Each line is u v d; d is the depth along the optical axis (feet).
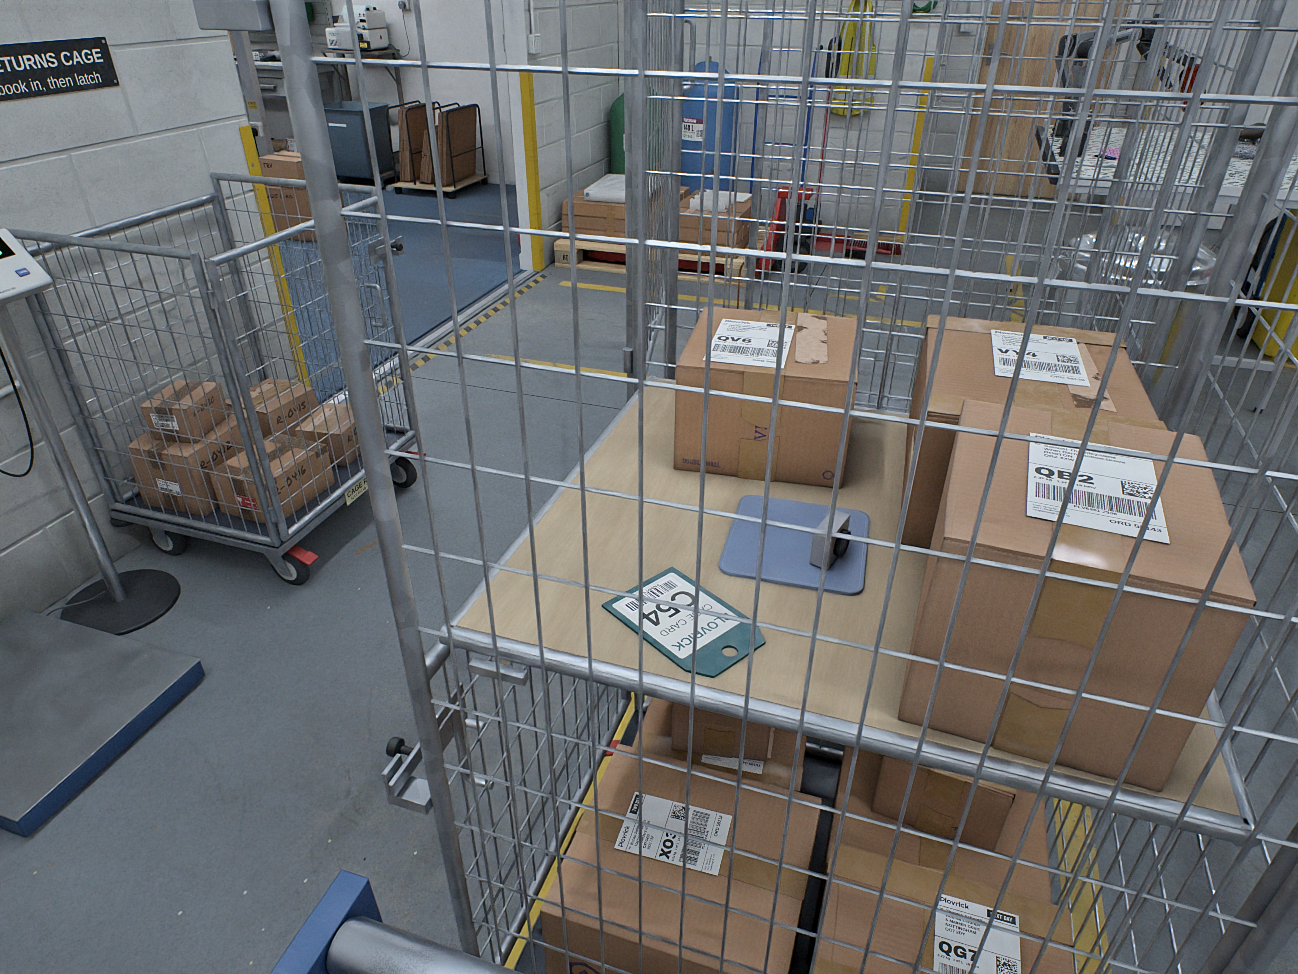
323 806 5.956
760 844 3.921
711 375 3.367
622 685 2.590
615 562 3.070
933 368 1.718
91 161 7.412
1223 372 12.505
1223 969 2.384
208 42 8.346
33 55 6.785
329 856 5.622
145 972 4.968
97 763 6.107
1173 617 1.962
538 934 4.557
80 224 7.417
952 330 3.538
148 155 7.931
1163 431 2.563
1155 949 5.121
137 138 7.808
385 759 6.313
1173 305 4.055
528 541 3.179
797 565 3.040
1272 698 6.897
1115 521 2.132
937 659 2.272
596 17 16.865
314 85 1.846
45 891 5.398
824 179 18.199
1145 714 2.118
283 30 1.773
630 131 3.953
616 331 13.767
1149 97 1.388
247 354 9.556
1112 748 2.205
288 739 6.470
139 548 8.574
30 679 6.678
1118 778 2.099
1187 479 2.320
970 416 2.640
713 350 3.495
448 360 12.713
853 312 14.597
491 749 6.399
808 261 1.703
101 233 7.446
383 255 8.107
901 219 18.098
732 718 4.394
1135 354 9.667
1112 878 5.520
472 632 2.745
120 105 7.578
